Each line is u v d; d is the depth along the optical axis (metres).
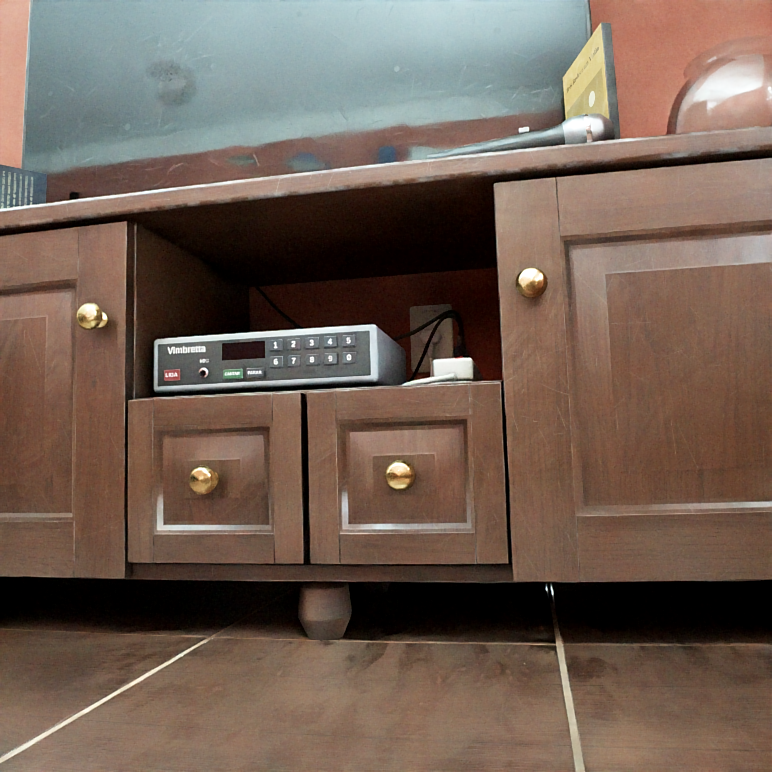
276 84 1.110
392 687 0.654
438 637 0.829
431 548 0.769
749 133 0.735
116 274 0.877
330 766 0.488
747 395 0.722
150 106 1.152
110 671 0.724
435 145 1.049
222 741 0.536
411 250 1.076
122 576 0.836
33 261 0.904
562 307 0.767
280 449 0.813
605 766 0.472
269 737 0.542
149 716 0.592
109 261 0.881
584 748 0.503
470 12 1.059
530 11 1.041
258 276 1.201
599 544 0.735
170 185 1.129
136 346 0.888
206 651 0.794
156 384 0.900
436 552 0.767
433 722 0.564
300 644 0.815
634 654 0.730
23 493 0.878
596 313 0.763
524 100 1.030
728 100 1.169
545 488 0.752
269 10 1.126
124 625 0.930
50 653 0.796
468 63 1.052
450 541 0.766
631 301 0.754
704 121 1.173
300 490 0.804
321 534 0.794
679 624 0.844
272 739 0.538
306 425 0.879
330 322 1.267
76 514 0.856
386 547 0.779
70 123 1.179
